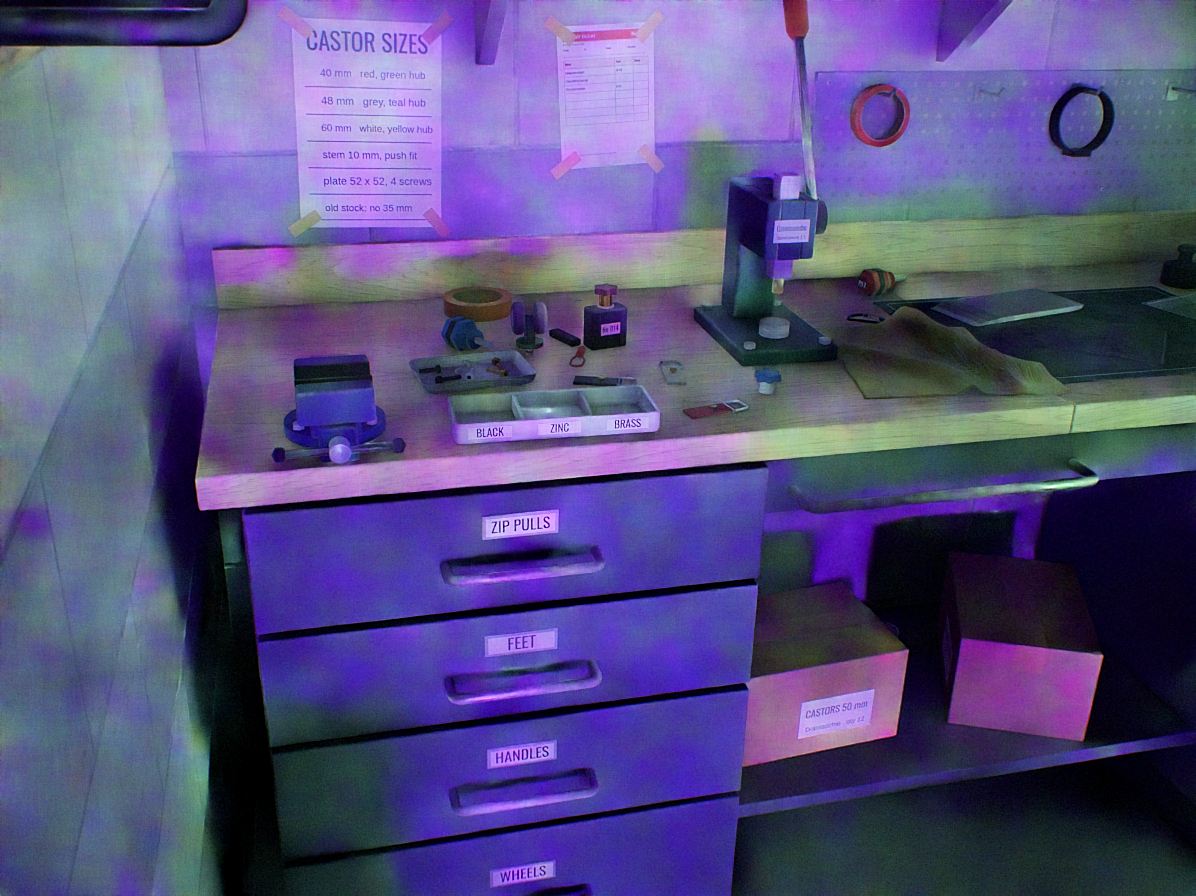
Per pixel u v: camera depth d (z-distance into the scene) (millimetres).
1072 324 1775
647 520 1406
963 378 1516
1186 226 2127
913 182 1964
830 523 2225
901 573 2317
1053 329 1750
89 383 915
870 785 1828
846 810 2099
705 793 1607
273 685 1370
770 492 1459
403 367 1549
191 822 1289
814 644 1876
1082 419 1490
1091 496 2187
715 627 1496
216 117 1670
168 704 1191
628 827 1597
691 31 1787
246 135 1690
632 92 1799
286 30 1647
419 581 1363
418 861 1530
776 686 1810
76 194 926
